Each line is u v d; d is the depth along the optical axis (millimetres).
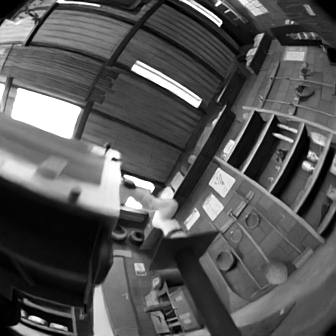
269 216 1357
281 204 1026
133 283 2305
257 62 1830
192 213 2567
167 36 2017
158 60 2397
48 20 835
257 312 466
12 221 245
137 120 2951
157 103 2898
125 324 1335
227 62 2793
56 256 288
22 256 197
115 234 3292
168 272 1926
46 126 2243
